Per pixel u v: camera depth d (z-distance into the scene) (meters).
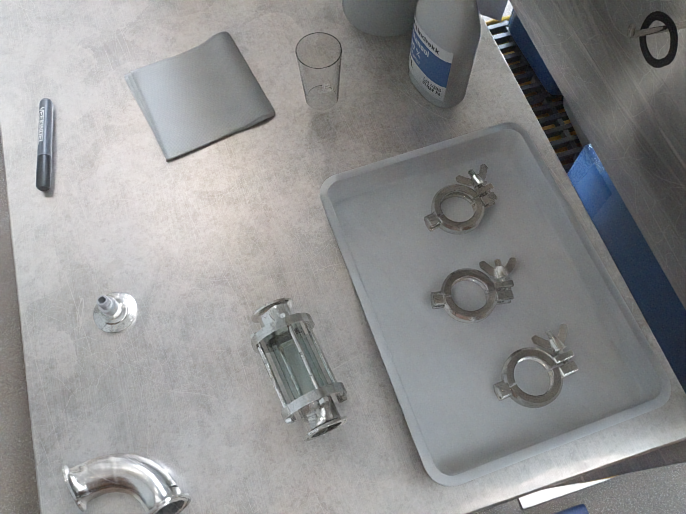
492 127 0.766
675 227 0.674
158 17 0.911
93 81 0.864
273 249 0.756
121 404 0.681
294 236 0.763
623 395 0.676
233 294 0.733
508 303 0.720
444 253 0.747
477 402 0.674
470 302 0.721
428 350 0.698
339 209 0.773
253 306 0.726
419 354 0.697
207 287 0.736
